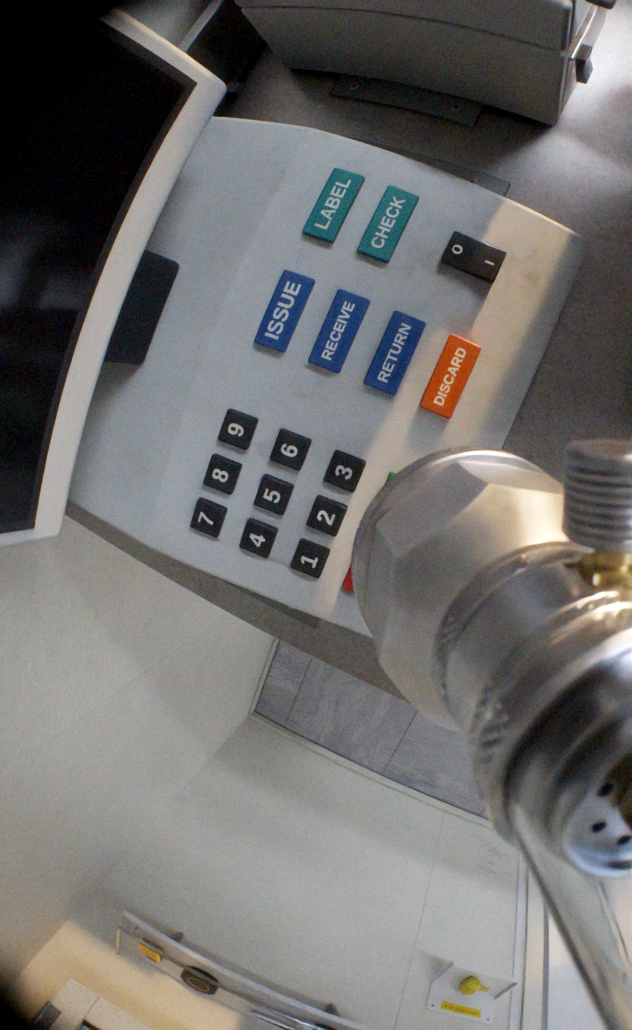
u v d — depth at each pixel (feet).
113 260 0.630
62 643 1.498
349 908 3.136
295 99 0.868
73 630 1.541
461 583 0.235
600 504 0.182
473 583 0.234
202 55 0.740
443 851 4.026
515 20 0.490
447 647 0.229
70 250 0.547
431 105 0.819
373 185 0.753
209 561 0.942
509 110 0.786
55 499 0.756
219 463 0.875
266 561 0.944
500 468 0.315
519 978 2.881
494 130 0.824
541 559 0.224
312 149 0.727
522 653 0.178
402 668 0.262
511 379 0.860
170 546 0.931
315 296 0.811
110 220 0.575
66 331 0.618
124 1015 1.430
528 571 0.219
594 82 0.751
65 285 0.573
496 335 0.837
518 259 0.797
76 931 2.033
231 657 3.475
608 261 0.850
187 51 0.697
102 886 2.427
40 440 0.669
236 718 4.327
